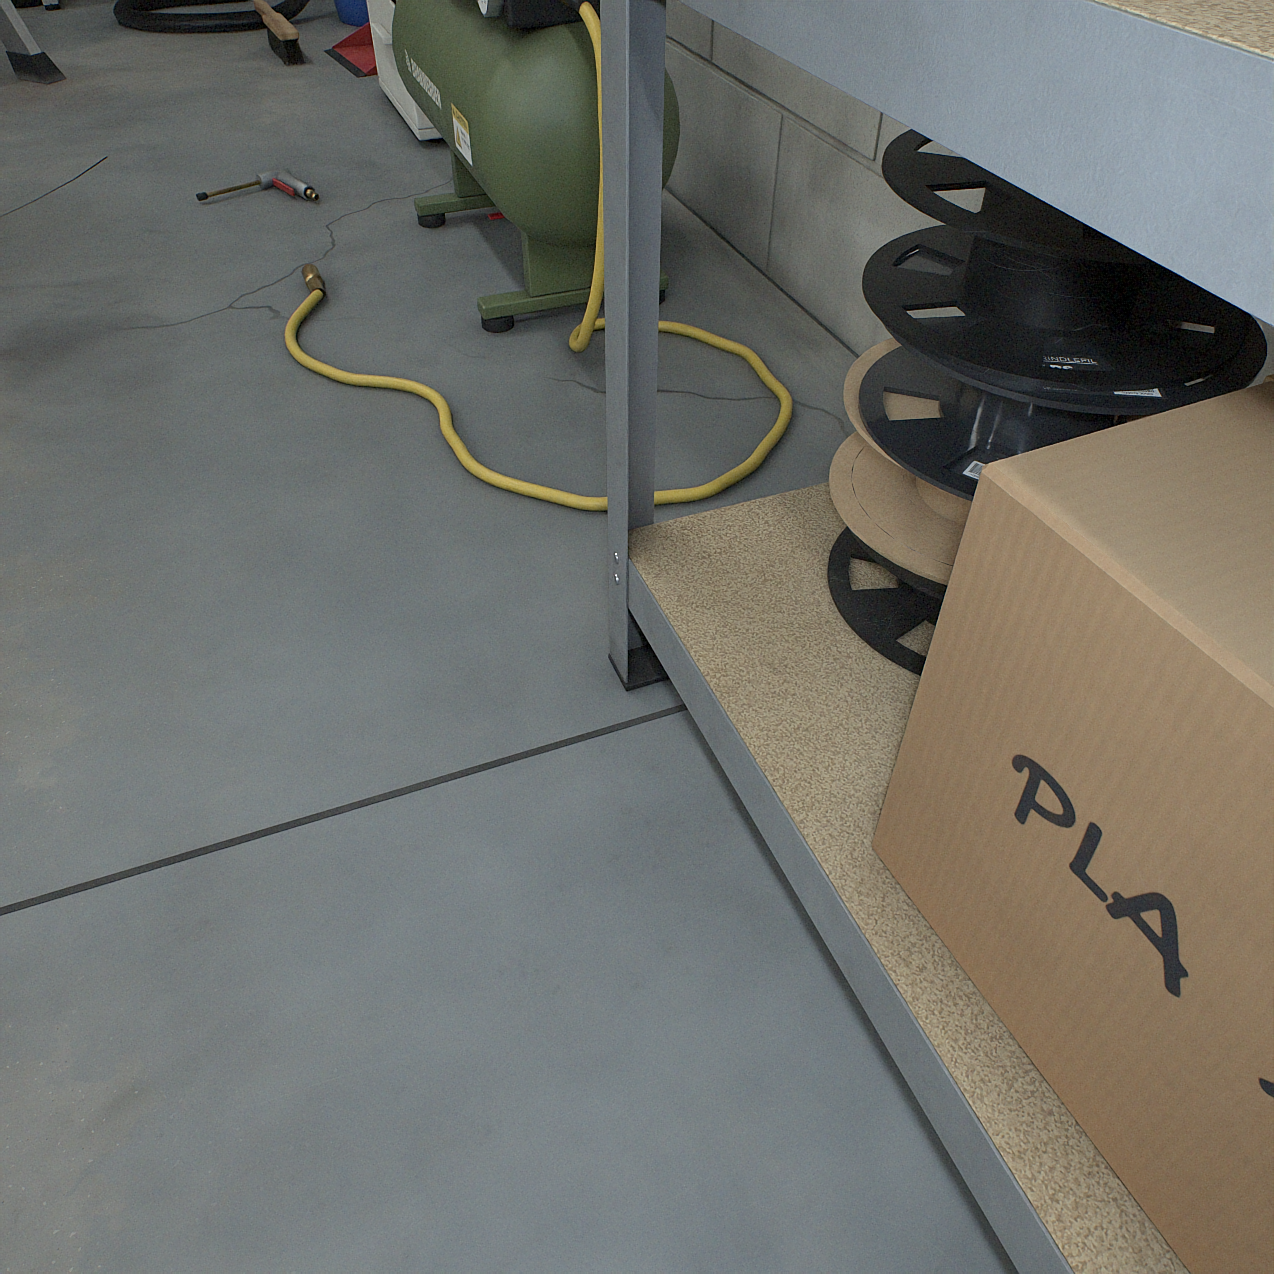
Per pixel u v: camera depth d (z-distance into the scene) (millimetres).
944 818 448
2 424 1048
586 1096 556
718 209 1407
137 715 757
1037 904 403
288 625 830
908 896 502
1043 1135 420
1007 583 364
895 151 526
